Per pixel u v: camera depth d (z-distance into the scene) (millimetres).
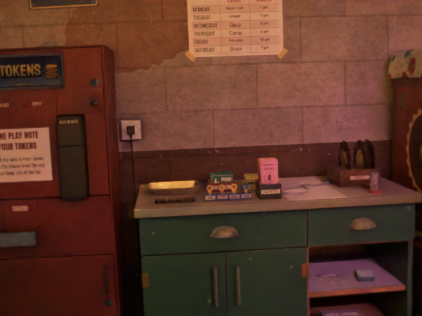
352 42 2597
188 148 2600
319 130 2634
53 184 2164
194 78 2565
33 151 2144
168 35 2534
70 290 2218
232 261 2139
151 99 2562
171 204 2124
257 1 2543
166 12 2521
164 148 2592
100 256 2210
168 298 2138
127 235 2627
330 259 2618
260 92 2594
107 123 2154
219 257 2134
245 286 2155
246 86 2586
